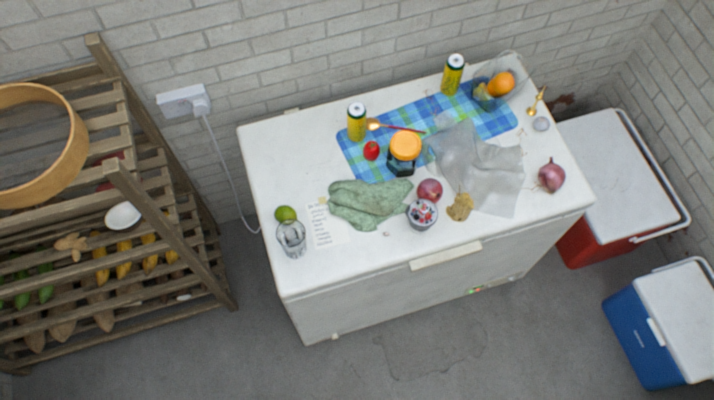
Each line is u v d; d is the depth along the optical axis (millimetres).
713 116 1960
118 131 1722
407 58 1844
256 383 2225
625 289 2131
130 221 1630
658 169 2272
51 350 2171
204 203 2248
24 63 1379
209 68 1595
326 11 1536
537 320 2321
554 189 1600
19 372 2181
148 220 1406
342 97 1929
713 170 2030
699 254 2224
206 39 1492
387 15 1627
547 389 2205
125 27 1374
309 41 1623
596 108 2620
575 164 1674
